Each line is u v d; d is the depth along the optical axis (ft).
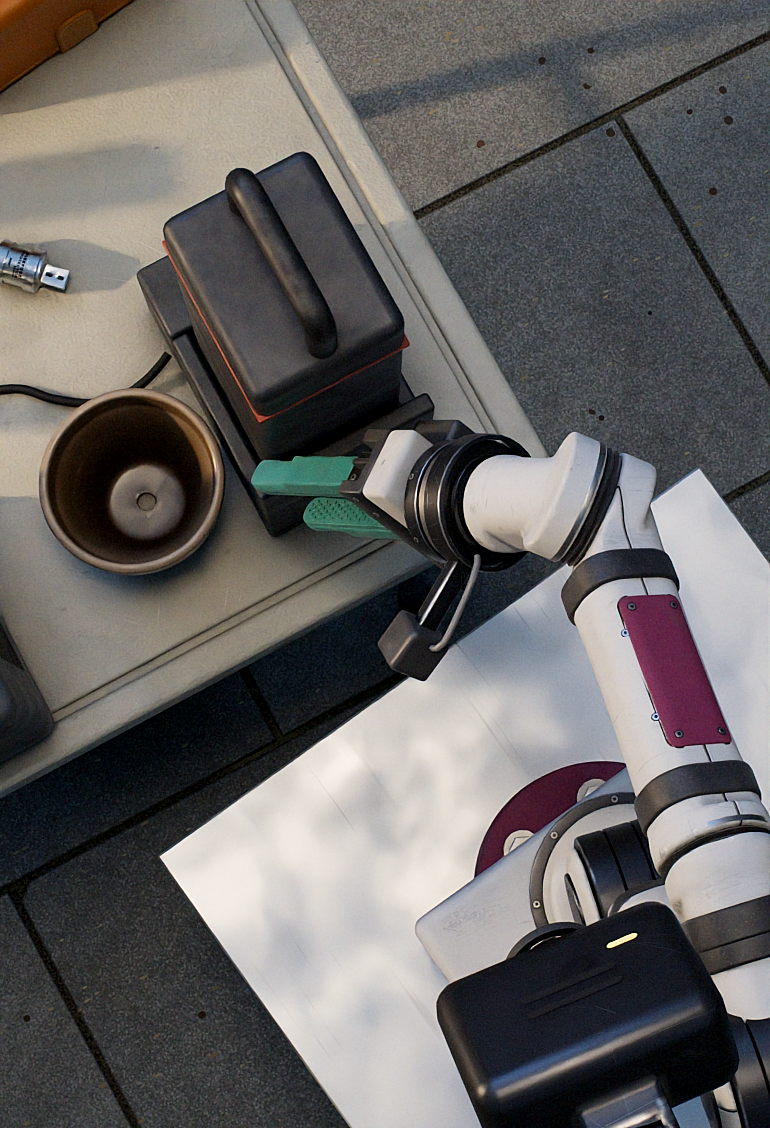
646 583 3.341
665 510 5.134
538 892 4.409
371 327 3.679
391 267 4.845
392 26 7.420
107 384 4.800
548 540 3.416
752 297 7.316
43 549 4.751
